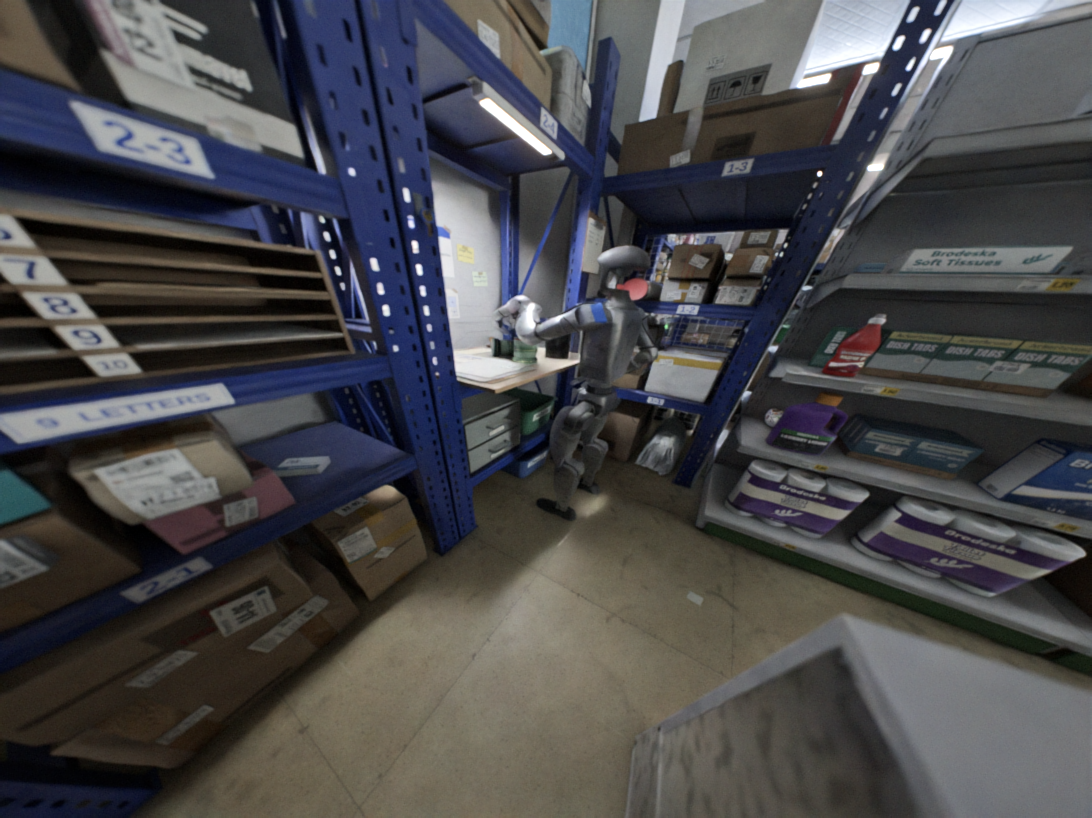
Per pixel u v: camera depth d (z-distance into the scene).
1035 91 0.665
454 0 0.483
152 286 0.343
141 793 0.508
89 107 0.259
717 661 0.768
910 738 0.164
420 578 0.945
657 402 1.352
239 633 0.533
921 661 0.201
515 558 1.036
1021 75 0.664
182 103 0.303
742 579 1.006
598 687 0.703
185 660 0.481
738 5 1.508
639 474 1.589
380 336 0.565
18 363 0.385
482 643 0.778
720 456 1.465
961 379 0.772
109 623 0.423
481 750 0.596
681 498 1.411
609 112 0.876
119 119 0.273
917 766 0.157
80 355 0.335
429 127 0.786
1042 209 0.729
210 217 0.543
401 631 0.795
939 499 0.824
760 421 1.251
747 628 0.852
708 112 0.880
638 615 0.871
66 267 0.451
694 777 0.357
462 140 0.843
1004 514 0.771
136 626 0.423
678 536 1.178
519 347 0.959
